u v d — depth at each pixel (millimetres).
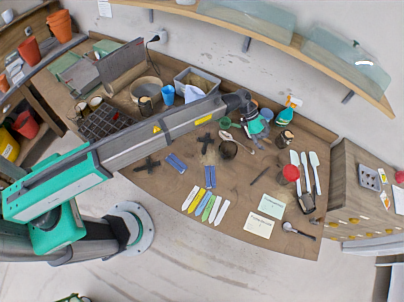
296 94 846
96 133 573
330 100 783
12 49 495
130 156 380
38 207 193
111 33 957
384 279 1046
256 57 777
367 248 985
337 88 718
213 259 1069
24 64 614
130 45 722
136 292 713
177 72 1006
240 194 655
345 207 626
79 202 956
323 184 781
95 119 605
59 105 611
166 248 1024
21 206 146
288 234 590
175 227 1151
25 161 836
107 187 1144
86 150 286
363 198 668
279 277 1060
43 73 678
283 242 565
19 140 747
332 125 891
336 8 466
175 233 1121
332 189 804
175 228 1146
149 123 388
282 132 795
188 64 941
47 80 662
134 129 363
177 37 835
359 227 809
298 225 623
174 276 900
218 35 753
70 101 652
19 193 156
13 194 142
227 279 984
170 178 617
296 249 554
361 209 626
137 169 591
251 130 652
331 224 861
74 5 796
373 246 940
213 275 983
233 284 965
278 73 798
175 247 1051
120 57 699
